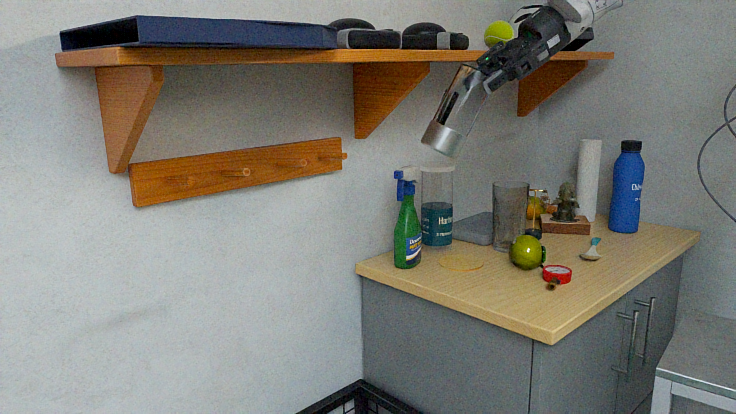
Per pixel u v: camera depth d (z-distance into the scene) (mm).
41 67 775
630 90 1528
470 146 1517
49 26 774
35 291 819
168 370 993
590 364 1131
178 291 980
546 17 865
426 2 1298
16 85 758
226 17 955
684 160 1463
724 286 1451
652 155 1519
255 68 1012
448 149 879
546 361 982
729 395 907
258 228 1076
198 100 946
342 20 967
